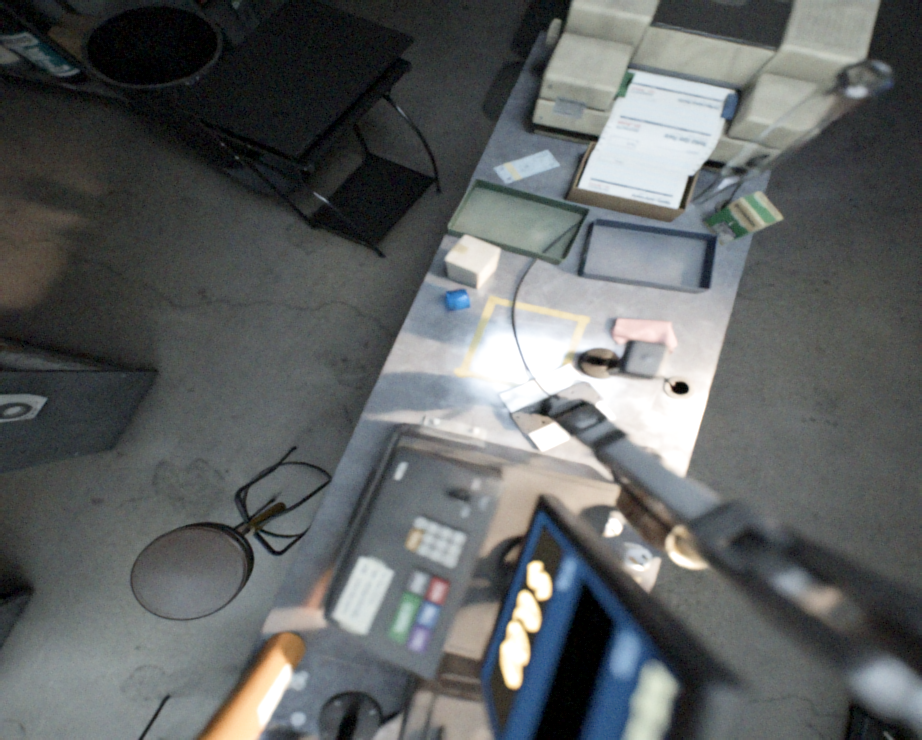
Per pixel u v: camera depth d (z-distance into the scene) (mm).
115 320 1622
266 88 935
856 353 1652
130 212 1720
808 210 1783
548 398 578
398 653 392
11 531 1454
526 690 300
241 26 1489
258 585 1433
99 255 1677
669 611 233
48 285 1646
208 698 1360
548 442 583
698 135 587
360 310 1650
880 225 1775
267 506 1409
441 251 651
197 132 1258
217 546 823
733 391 1610
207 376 1582
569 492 473
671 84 602
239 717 405
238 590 811
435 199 1760
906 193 1810
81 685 1360
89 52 1078
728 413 1591
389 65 969
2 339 1522
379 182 1662
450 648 437
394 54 961
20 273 1655
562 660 275
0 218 1703
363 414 595
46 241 1685
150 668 1374
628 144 606
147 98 1085
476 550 401
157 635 1395
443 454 479
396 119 1839
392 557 423
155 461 1513
